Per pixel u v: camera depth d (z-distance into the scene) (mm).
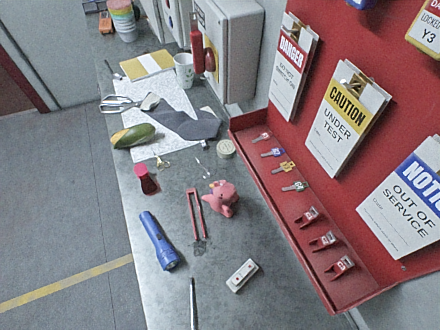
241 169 759
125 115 888
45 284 1392
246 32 466
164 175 748
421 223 260
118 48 1142
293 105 431
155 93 956
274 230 650
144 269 596
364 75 279
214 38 496
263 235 642
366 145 323
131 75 1000
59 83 2033
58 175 1804
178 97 942
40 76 1939
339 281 390
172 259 566
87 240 1532
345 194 394
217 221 664
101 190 1732
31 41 1746
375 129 302
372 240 369
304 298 560
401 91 257
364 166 337
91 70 2051
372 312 436
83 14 1740
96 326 1279
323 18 323
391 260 346
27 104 2236
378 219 316
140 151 795
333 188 418
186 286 575
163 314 543
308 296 562
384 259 358
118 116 891
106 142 1979
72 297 1355
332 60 331
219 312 545
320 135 372
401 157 281
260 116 564
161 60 1062
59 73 1975
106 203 1675
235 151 780
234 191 614
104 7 1369
